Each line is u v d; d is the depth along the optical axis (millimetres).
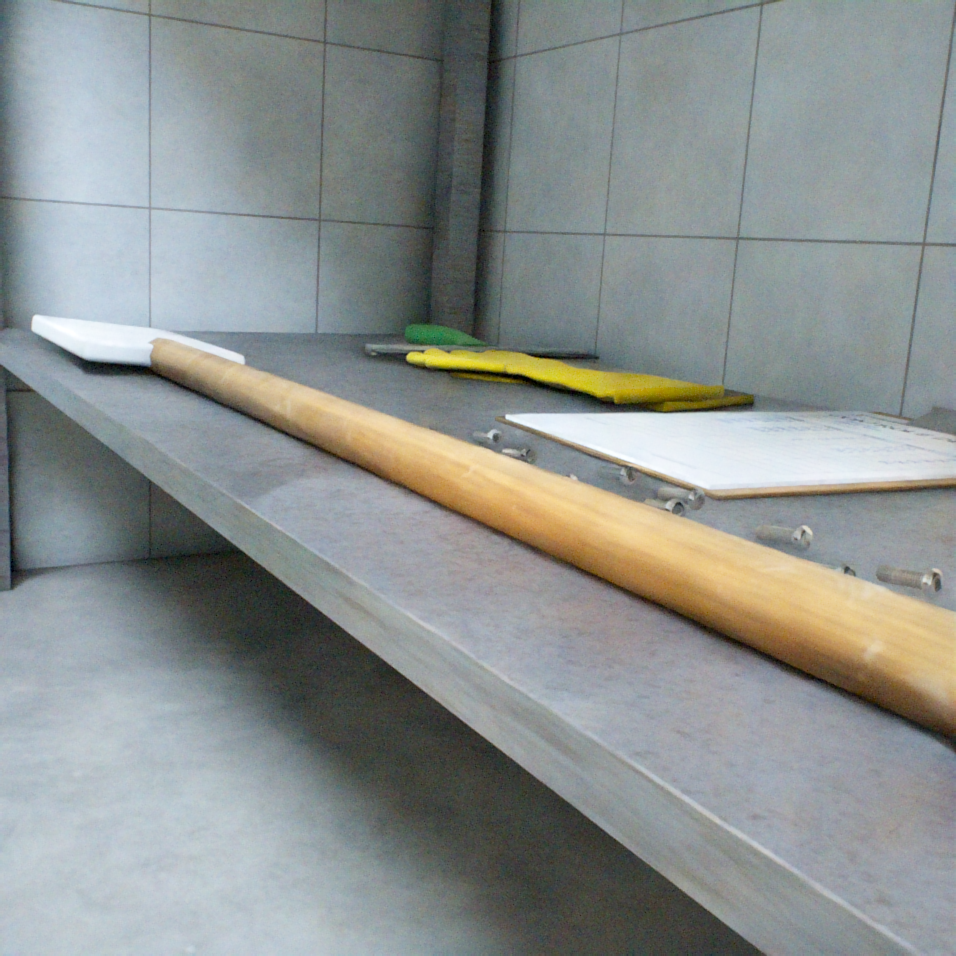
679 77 1066
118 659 996
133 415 648
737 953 623
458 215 1341
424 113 1368
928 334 844
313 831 722
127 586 1201
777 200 967
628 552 346
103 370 845
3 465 1136
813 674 293
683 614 336
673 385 824
